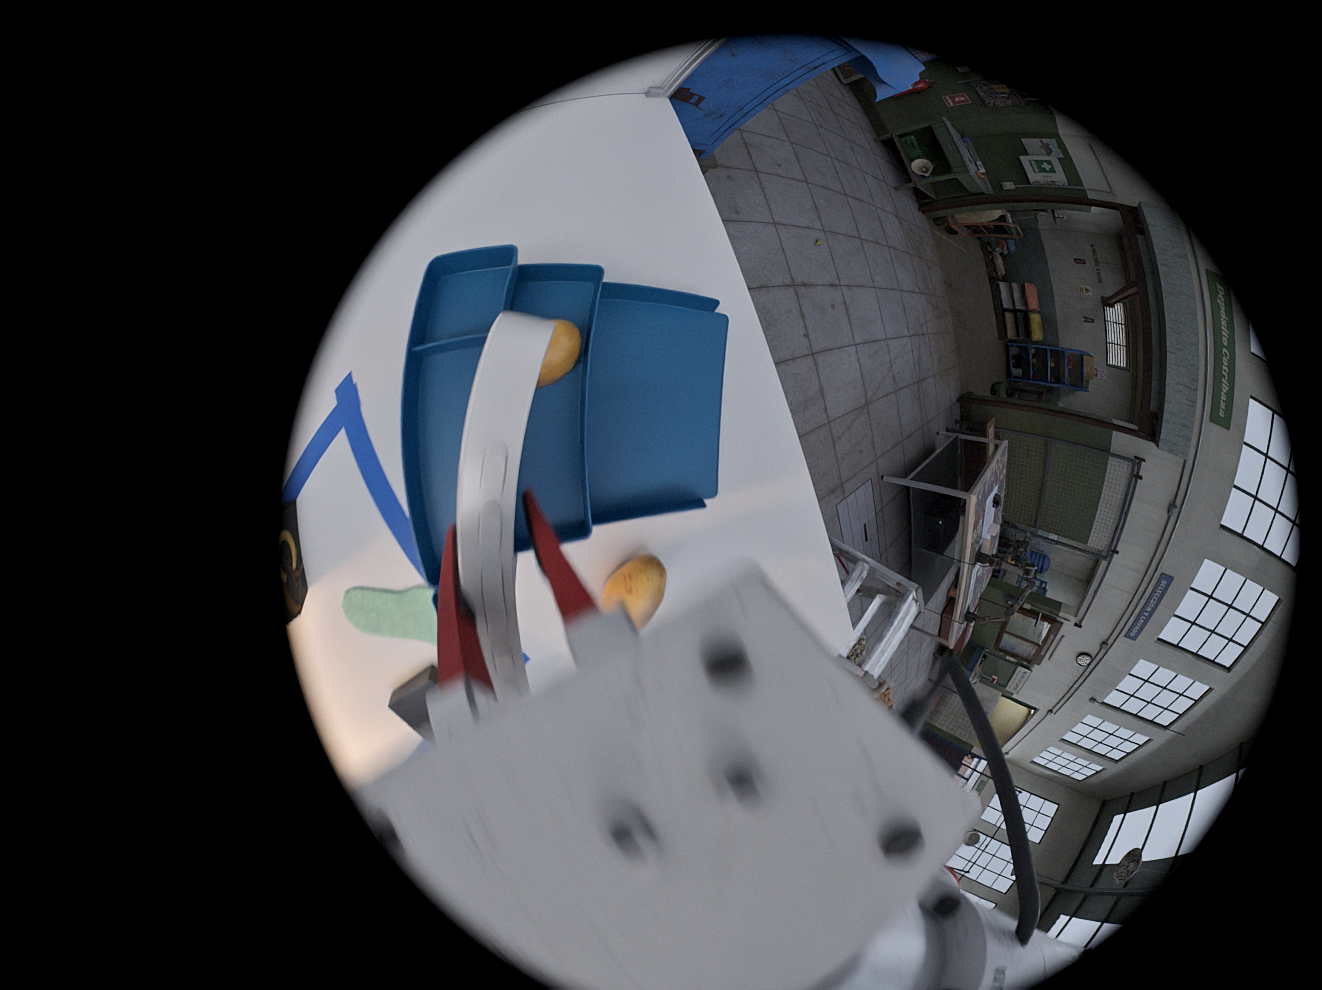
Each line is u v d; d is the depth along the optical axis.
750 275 1.073
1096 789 3.348
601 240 0.185
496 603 0.057
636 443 0.304
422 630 0.159
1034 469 2.729
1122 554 2.177
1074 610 3.121
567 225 0.148
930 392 2.448
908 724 0.063
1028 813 4.311
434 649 0.172
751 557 0.472
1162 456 1.378
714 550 0.423
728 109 0.223
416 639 0.152
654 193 0.185
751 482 0.434
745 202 0.869
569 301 0.169
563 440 0.218
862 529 2.196
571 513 0.243
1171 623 1.743
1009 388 4.798
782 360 1.350
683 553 0.391
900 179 1.405
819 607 0.630
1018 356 4.595
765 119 0.575
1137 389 2.755
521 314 0.144
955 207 1.480
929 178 1.144
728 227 0.895
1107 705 2.919
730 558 0.446
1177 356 0.707
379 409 0.082
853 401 1.772
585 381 0.193
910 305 1.940
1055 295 3.121
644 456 0.315
